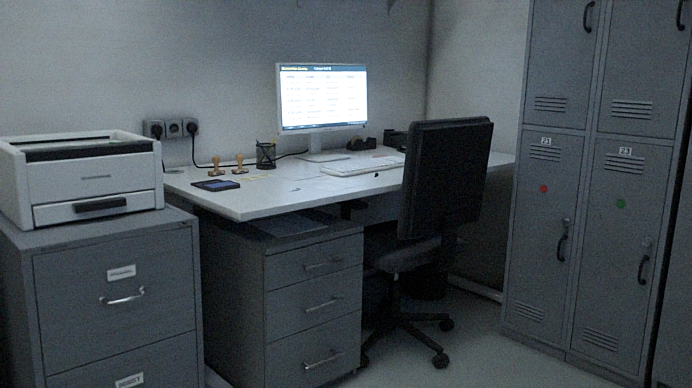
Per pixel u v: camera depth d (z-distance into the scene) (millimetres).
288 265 1801
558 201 2187
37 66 1863
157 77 2138
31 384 1485
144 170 1673
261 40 2408
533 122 2220
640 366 2038
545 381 2131
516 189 2320
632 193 1975
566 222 2149
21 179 1460
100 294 1511
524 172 2280
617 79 1959
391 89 2990
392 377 2136
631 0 1891
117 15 2001
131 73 2070
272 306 1788
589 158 2072
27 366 1493
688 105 1820
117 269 1526
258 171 2200
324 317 1953
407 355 2298
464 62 2962
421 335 2269
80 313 1484
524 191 2292
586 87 2044
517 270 2369
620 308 2063
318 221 2036
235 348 1968
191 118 2218
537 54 2168
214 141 2348
